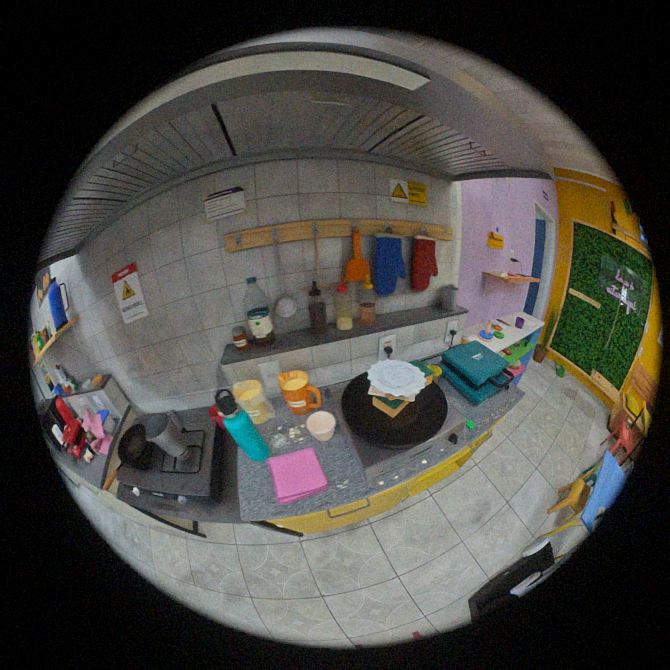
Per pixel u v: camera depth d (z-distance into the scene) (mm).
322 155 488
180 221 439
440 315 839
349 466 481
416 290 840
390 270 750
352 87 143
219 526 693
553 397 1368
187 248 498
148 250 424
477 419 561
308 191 557
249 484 411
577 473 472
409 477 431
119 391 537
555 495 476
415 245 744
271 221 571
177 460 440
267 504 363
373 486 419
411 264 825
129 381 575
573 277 1249
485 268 1011
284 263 658
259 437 468
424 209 713
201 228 488
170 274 509
